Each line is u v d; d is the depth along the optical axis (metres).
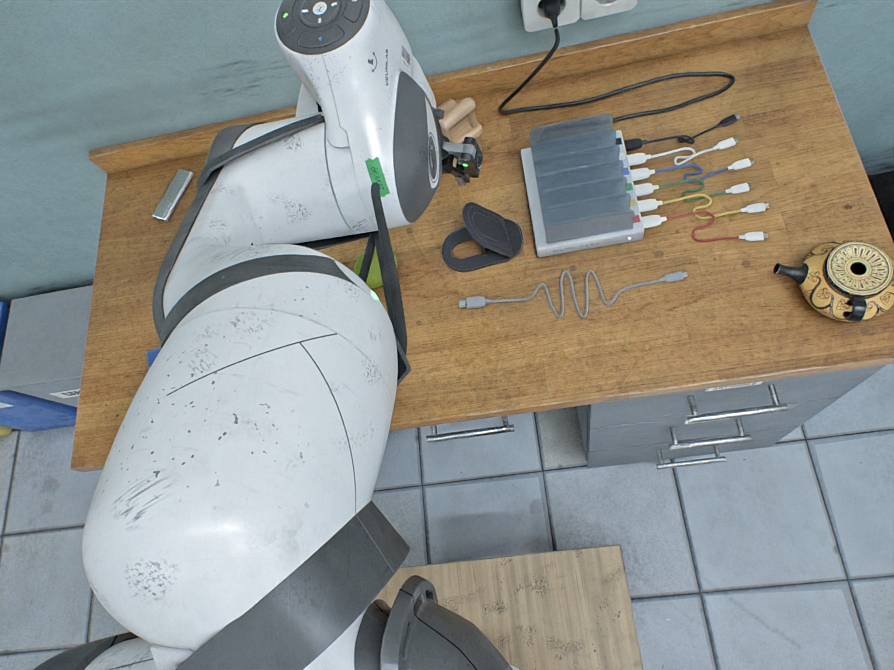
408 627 0.232
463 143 0.672
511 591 0.860
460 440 1.643
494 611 0.855
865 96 1.189
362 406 0.267
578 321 0.905
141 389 0.257
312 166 0.467
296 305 0.277
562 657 0.821
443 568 0.887
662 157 0.968
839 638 1.340
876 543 1.385
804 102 0.953
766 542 1.427
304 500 0.225
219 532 0.206
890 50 1.085
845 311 0.795
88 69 0.975
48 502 1.815
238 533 0.208
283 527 0.216
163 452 0.220
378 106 0.457
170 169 1.155
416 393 0.915
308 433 0.237
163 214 1.110
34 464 1.867
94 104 1.042
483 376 0.904
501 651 0.837
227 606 0.211
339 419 0.252
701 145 0.962
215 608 0.210
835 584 1.374
